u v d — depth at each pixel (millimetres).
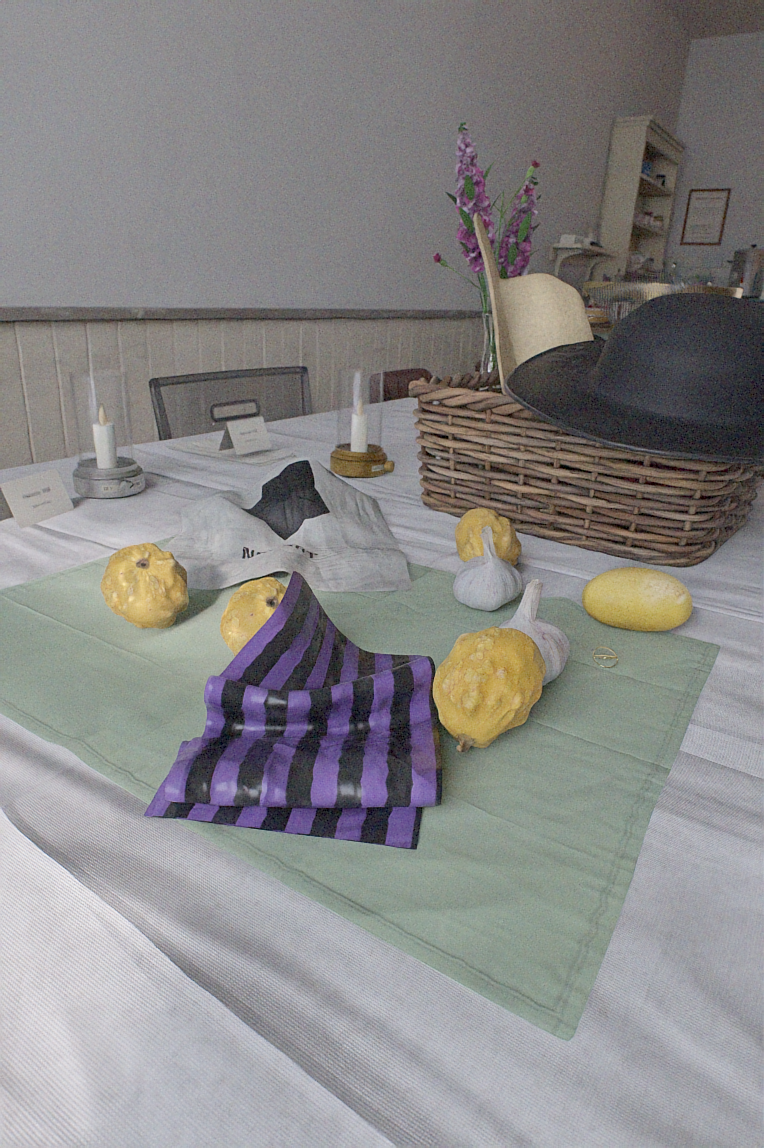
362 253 2731
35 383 1723
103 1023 267
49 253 1720
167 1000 277
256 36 2074
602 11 4022
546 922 319
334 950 302
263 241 2291
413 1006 279
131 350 1926
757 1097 252
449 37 2865
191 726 448
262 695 417
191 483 992
